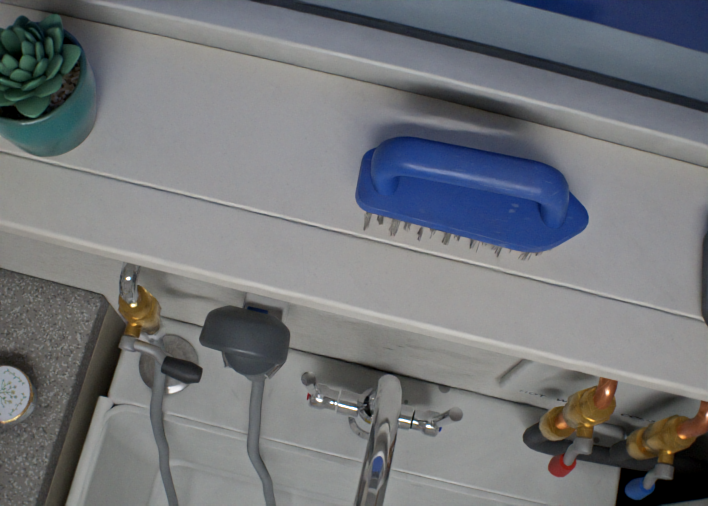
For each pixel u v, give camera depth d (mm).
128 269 685
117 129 614
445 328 580
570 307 590
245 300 752
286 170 611
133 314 720
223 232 593
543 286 594
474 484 935
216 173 607
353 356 948
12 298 942
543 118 630
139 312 720
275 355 645
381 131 627
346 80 639
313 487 1165
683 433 699
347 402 894
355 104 633
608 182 625
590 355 580
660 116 616
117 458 1009
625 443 823
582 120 619
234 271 584
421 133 628
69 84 567
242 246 590
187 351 958
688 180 630
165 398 946
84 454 919
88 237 586
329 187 609
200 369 733
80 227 588
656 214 619
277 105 629
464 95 627
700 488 1262
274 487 1219
